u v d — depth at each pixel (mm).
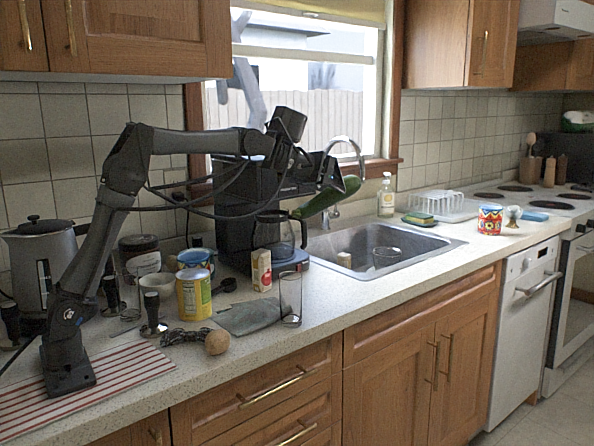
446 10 1725
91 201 1209
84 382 752
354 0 1717
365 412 1223
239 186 1180
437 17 1759
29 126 1087
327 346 1075
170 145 814
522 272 1673
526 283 1725
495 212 1584
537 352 1934
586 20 1959
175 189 1358
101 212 772
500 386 1742
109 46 882
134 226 1297
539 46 2377
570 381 2242
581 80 2392
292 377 1015
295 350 936
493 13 1736
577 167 2575
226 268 1312
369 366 1187
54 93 1109
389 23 1856
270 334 929
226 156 1210
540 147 2654
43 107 1099
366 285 1176
